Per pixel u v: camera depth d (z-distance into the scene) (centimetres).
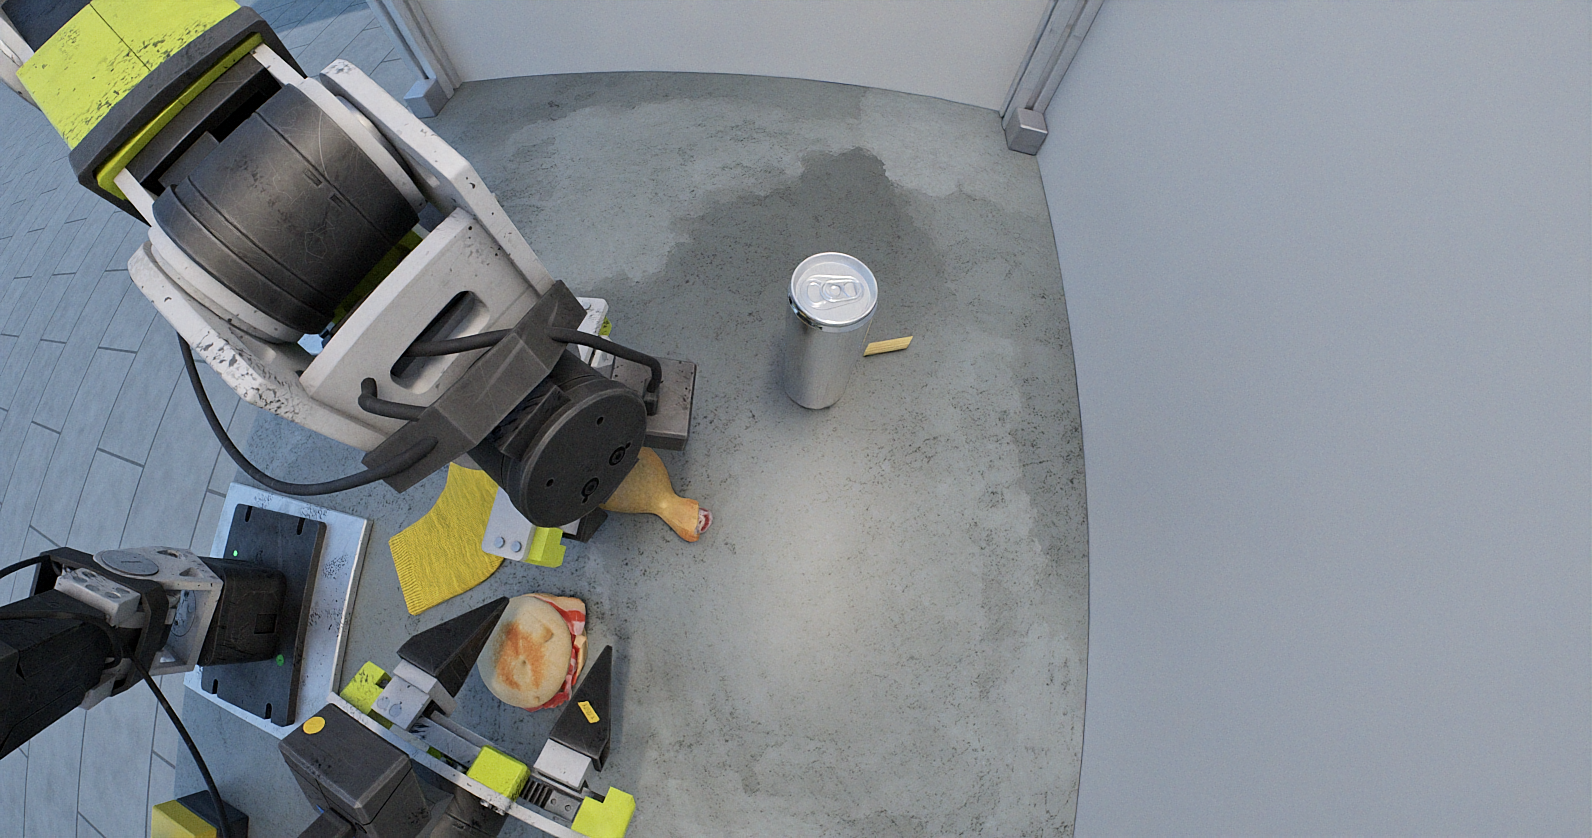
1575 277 5.7
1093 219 36.6
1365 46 11.6
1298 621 15.7
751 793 28.1
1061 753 29.1
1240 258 21.0
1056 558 33.7
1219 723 18.6
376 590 30.9
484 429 10.6
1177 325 26.4
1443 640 9.3
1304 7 14.1
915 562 33.4
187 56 6.5
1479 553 8.6
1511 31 5.8
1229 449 21.5
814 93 49.4
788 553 33.4
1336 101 13.8
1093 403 35.7
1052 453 36.4
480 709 28.8
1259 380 19.8
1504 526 7.9
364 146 8.8
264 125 7.2
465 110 48.4
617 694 29.8
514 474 12.5
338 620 29.0
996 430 36.8
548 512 14.2
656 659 30.7
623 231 41.9
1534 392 7.2
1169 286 27.2
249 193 7.2
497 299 13.0
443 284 11.1
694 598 32.2
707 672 30.6
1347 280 14.6
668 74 50.2
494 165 45.0
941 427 36.7
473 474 33.0
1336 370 15.3
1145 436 29.0
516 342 10.9
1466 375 9.6
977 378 38.2
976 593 32.8
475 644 21.3
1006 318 40.2
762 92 49.2
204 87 7.2
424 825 11.9
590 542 33.1
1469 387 9.4
